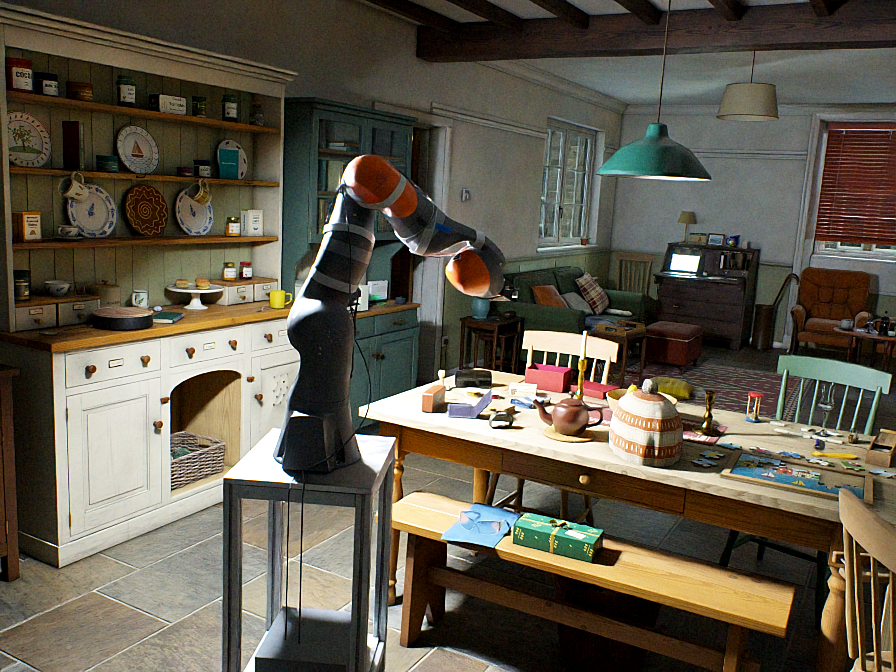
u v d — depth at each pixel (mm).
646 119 9615
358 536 2048
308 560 3350
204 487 3805
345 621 2422
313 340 2084
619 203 9904
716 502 2355
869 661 1793
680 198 9535
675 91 8289
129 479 3419
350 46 5093
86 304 3422
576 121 8518
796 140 8843
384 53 5414
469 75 6438
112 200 3657
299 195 4453
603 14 5052
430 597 2857
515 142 7321
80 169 3327
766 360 8390
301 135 4395
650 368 7620
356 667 2120
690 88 8019
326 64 4916
